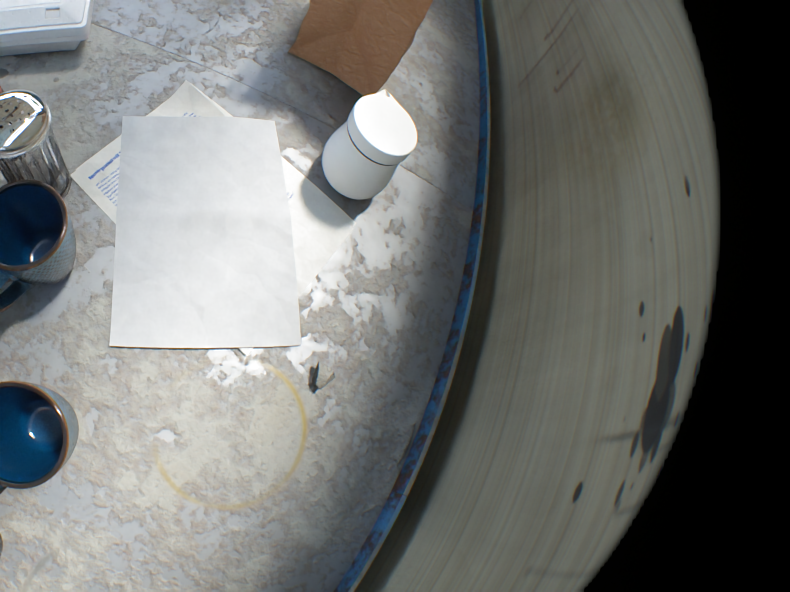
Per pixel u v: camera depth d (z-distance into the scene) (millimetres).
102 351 416
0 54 596
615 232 205
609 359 163
